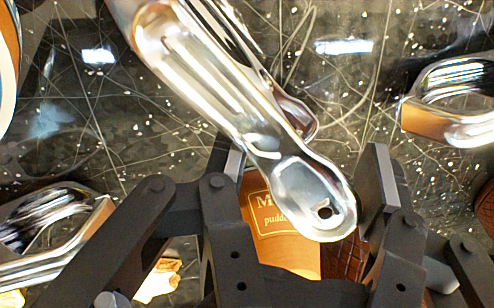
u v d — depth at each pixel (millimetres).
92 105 164
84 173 189
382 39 172
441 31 175
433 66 182
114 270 96
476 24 177
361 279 128
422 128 177
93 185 196
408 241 118
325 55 171
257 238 189
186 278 278
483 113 157
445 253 121
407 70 187
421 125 176
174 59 110
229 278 94
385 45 174
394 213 126
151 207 113
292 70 173
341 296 101
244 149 137
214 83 117
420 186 259
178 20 103
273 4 150
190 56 110
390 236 118
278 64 169
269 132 135
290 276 105
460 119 159
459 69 188
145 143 184
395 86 193
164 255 252
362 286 106
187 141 189
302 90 182
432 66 182
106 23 141
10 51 86
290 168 141
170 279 262
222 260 97
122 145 182
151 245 125
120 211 110
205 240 110
